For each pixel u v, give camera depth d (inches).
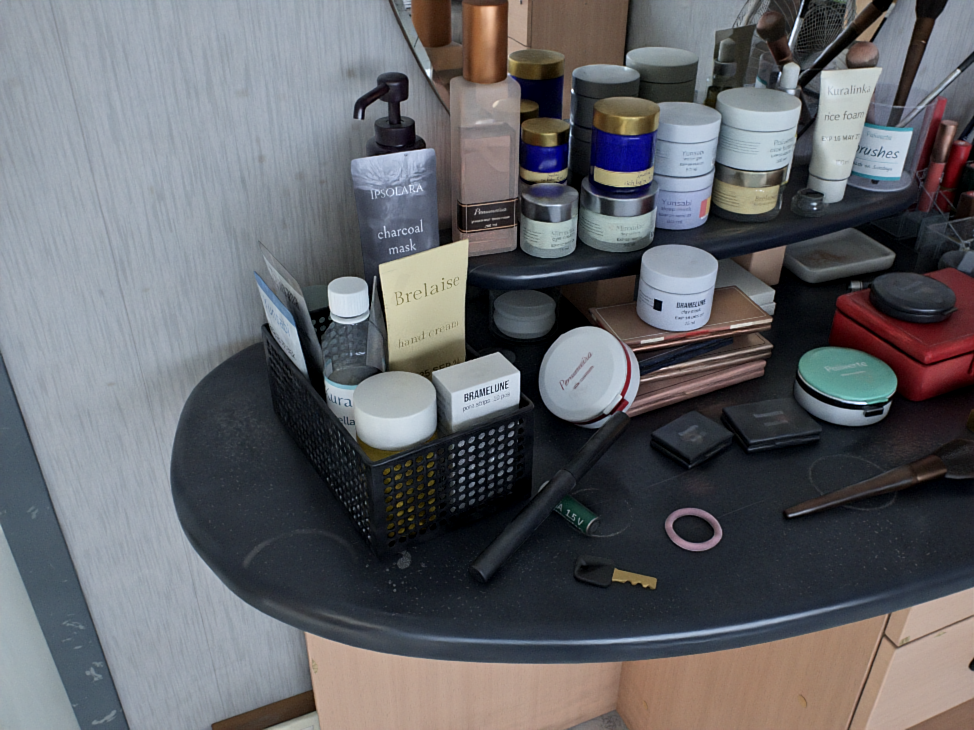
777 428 26.94
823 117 32.44
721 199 32.37
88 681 37.08
